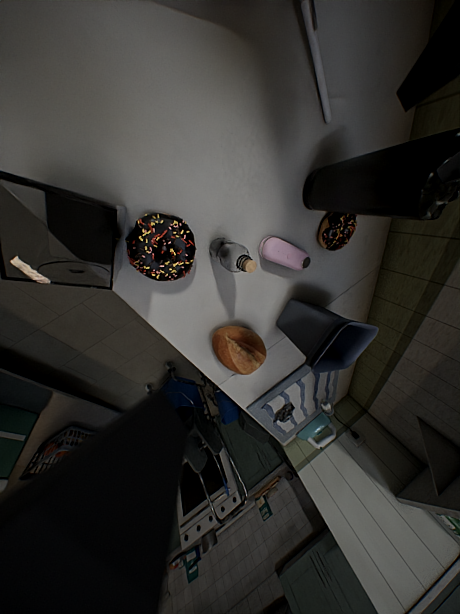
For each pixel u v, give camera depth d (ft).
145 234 0.607
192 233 0.712
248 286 1.080
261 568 5.327
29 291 2.865
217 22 0.502
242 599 5.040
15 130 0.443
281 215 0.936
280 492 6.424
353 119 0.846
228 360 1.016
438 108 0.914
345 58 0.696
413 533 2.551
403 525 2.640
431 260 1.342
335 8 0.600
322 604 4.041
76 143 0.504
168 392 4.421
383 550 2.554
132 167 0.585
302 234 1.068
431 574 2.253
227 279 0.985
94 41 0.428
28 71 0.408
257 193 0.820
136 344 4.278
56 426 3.565
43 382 3.709
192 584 5.604
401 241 1.454
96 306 3.450
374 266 1.677
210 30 0.505
